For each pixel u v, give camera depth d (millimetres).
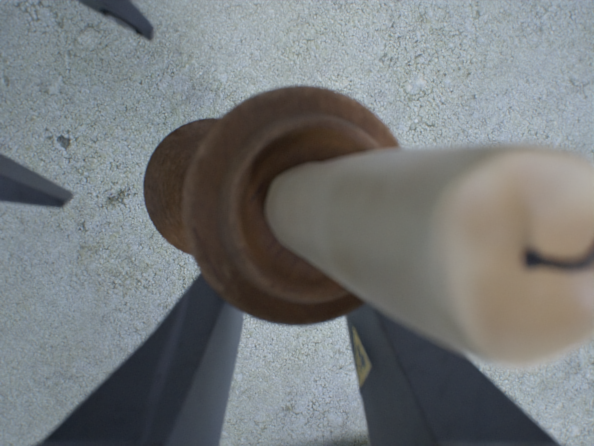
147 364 78
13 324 345
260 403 368
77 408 70
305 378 368
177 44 325
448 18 336
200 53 327
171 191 201
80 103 326
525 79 347
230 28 326
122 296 348
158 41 324
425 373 77
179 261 347
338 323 363
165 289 349
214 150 80
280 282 78
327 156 81
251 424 370
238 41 328
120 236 341
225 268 81
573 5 341
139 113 330
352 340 109
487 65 343
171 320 86
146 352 80
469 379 76
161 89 329
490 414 71
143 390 73
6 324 344
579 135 356
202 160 80
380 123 87
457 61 341
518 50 343
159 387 74
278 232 74
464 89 344
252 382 365
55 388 354
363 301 90
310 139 79
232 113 81
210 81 330
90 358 353
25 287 341
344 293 81
